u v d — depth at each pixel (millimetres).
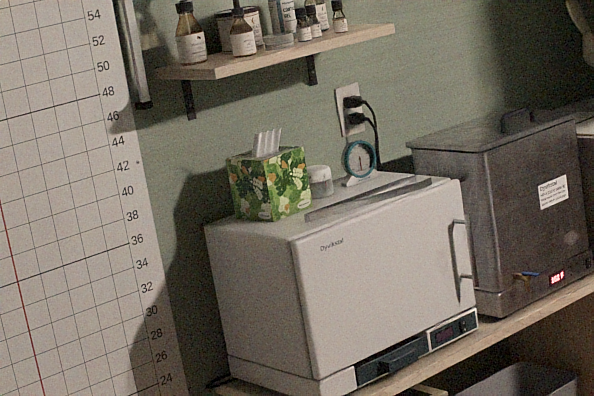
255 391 2525
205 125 2555
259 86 2636
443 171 2684
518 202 2675
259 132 2645
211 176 2575
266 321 2431
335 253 2353
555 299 2765
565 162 2770
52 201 2331
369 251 2408
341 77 2781
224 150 2591
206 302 2590
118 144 2414
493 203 2623
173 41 2489
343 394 2397
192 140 2537
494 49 3098
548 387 3035
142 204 2460
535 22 3192
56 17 2305
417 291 2501
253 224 2453
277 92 2668
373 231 2411
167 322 2519
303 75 2710
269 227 2410
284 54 2403
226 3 2565
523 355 3159
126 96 2417
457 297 2578
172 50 2489
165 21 2473
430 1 2942
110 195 2411
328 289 2348
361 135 2832
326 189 2575
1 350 2283
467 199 2651
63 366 2371
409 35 2905
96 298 2408
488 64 3087
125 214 2437
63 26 2316
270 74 2652
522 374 3086
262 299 2421
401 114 2907
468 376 3128
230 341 2554
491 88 3101
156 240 2488
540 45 3211
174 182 2517
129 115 2425
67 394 2381
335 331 2368
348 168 2629
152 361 2502
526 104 3191
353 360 2403
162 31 2471
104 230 2409
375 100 2851
